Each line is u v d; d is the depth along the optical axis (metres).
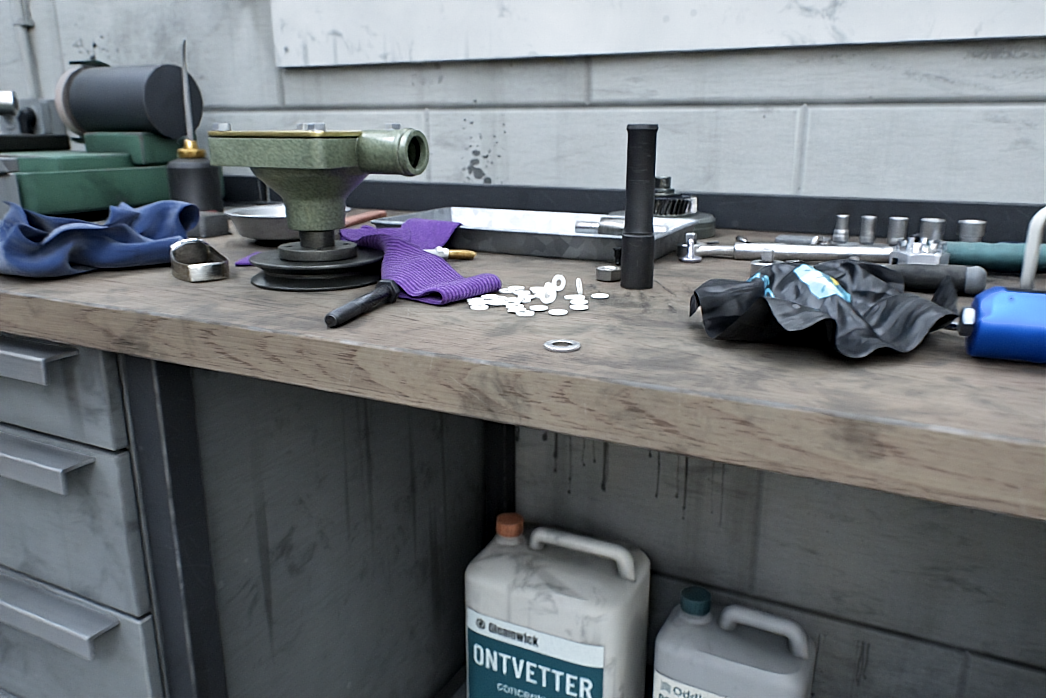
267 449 0.900
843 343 0.513
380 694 1.169
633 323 0.592
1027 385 0.451
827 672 1.246
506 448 1.349
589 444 1.341
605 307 0.644
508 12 1.205
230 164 0.693
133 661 0.794
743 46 1.069
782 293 0.561
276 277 0.718
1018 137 0.972
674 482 1.287
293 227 0.729
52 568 0.820
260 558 0.911
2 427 0.802
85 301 0.665
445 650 1.330
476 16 1.230
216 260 0.800
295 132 0.653
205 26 1.500
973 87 0.981
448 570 1.306
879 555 1.167
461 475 1.307
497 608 1.081
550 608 1.042
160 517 0.749
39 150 1.472
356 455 1.049
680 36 1.102
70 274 0.767
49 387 0.748
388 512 1.131
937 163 1.017
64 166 1.268
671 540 1.314
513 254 0.910
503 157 1.288
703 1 1.078
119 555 0.762
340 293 0.697
